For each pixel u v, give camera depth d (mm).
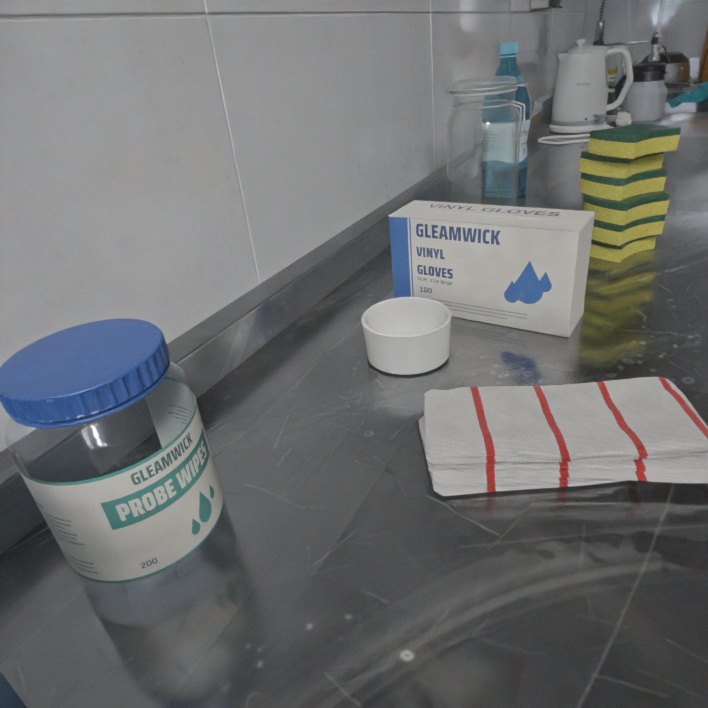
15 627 323
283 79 625
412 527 361
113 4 424
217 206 562
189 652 299
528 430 388
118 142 448
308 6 644
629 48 2699
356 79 769
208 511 342
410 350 508
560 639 285
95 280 449
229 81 549
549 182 1120
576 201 982
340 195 780
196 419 329
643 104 1808
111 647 306
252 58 574
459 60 1124
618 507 359
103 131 434
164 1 465
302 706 269
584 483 375
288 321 648
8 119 369
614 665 271
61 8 389
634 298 623
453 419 407
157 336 311
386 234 855
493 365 527
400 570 333
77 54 405
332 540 358
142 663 296
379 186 886
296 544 358
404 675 277
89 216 435
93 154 429
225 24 532
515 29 1470
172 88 488
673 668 267
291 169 666
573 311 554
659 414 393
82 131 418
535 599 307
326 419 476
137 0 442
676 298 613
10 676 296
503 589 315
